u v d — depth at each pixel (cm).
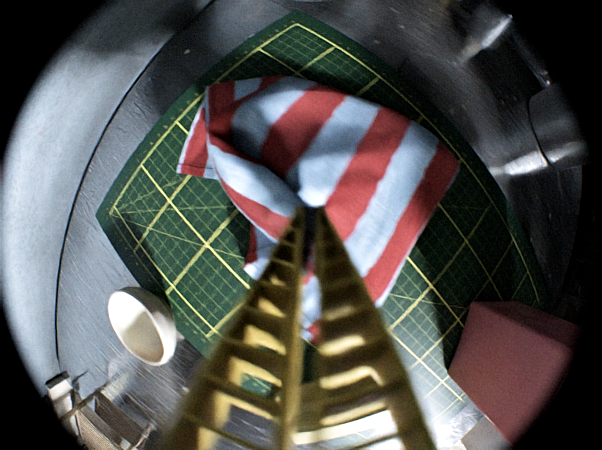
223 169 12.3
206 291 17.3
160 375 18.3
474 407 17.0
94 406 19.6
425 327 16.6
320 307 5.2
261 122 11.7
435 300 16.5
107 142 17.8
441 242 16.4
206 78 16.8
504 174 16.2
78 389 19.7
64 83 10.0
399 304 16.7
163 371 18.2
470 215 16.2
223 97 16.1
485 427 23.0
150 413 18.7
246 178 11.5
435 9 15.6
